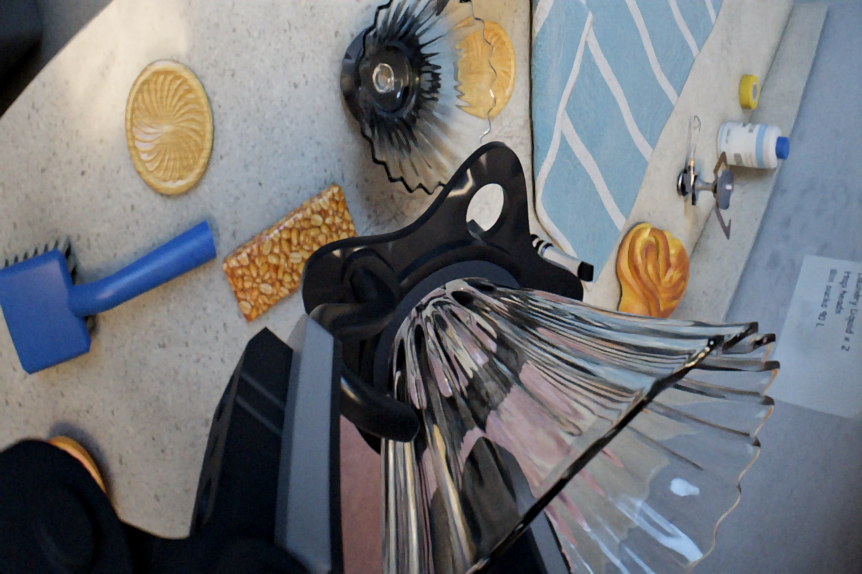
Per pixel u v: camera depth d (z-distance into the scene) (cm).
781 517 43.9
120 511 13.1
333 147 35.2
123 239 19.7
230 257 26.3
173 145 23.6
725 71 92.1
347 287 10.4
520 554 5.4
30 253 12.2
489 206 48.1
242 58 29.3
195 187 25.2
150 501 15.9
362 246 10.9
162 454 18.3
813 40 111.9
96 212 18.1
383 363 11.4
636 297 62.6
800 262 71.7
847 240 70.8
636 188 67.5
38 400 9.8
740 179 89.1
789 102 99.5
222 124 27.6
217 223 26.4
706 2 85.9
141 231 21.1
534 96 52.2
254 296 27.1
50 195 14.8
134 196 21.0
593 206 60.4
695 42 81.9
